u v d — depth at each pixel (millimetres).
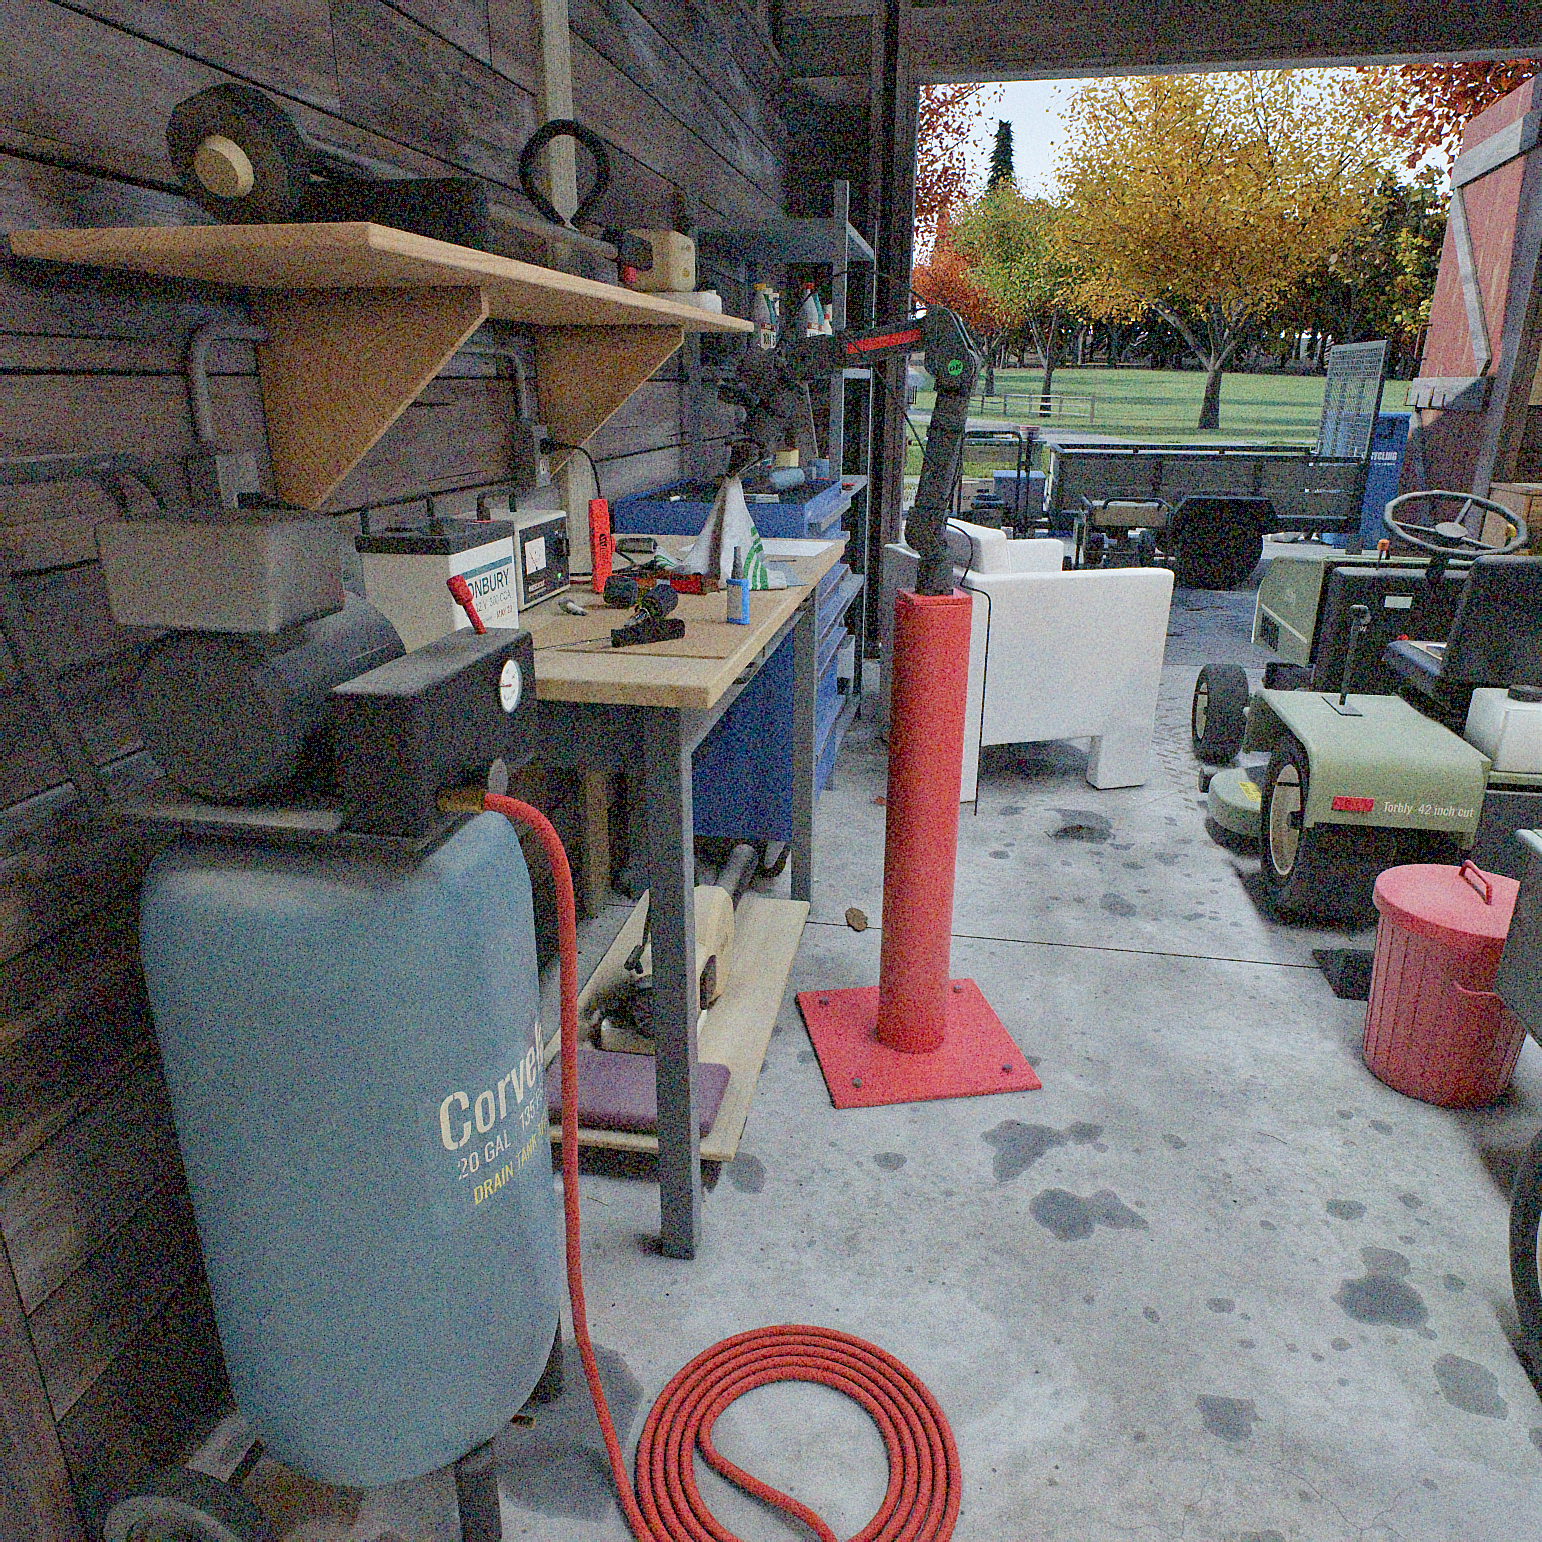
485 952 1039
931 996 2091
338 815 955
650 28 2758
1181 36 4218
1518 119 4536
